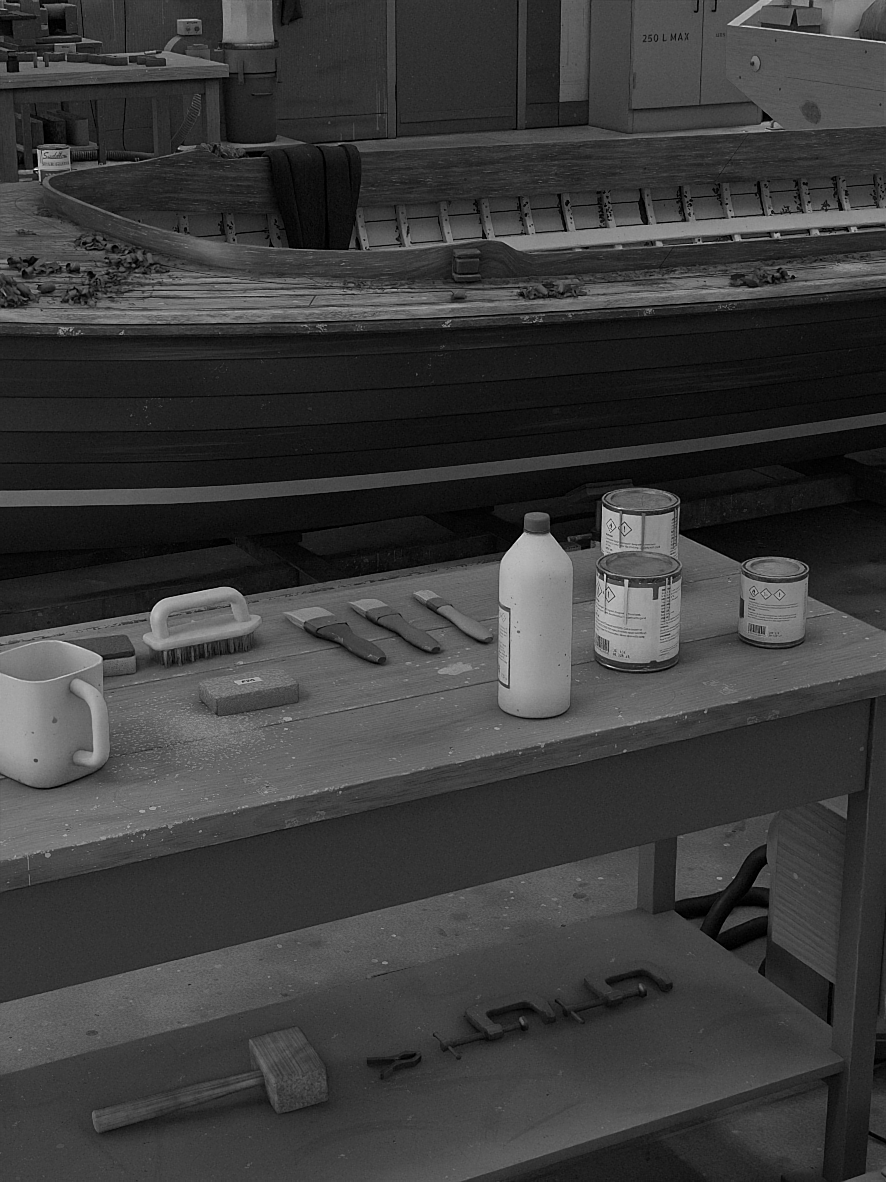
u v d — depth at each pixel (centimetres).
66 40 1216.6
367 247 638.2
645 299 449.8
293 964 367.2
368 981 317.7
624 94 1431.0
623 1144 316.2
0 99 1013.9
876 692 274.0
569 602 254.7
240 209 601.8
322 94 1378.1
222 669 273.0
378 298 436.8
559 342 448.2
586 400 459.8
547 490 494.0
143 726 255.3
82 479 443.8
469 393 447.1
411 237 647.9
